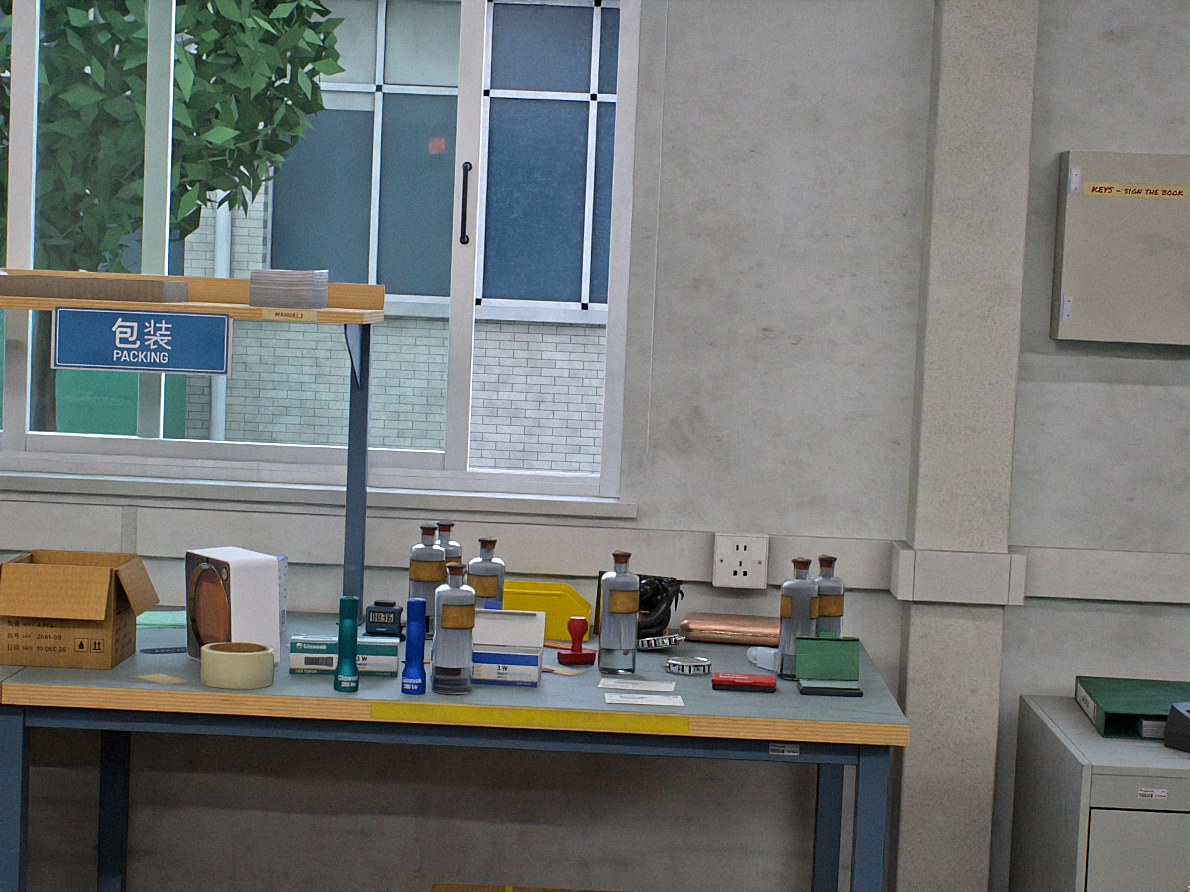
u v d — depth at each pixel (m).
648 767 3.845
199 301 3.720
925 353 3.666
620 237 3.845
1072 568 3.780
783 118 3.760
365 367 3.690
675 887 3.859
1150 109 3.747
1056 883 3.395
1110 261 3.683
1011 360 3.662
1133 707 3.481
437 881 3.867
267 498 3.802
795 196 3.769
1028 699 3.744
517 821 3.856
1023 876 3.676
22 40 3.850
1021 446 3.792
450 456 3.887
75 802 3.870
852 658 3.305
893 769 3.836
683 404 3.798
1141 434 3.786
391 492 3.798
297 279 3.508
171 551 3.809
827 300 3.781
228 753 3.858
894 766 3.818
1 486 3.810
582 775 3.848
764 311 3.784
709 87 3.759
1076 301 3.689
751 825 3.848
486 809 3.856
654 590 3.583
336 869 3.869
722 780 3.844
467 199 3.855
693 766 3.843
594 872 3.860
